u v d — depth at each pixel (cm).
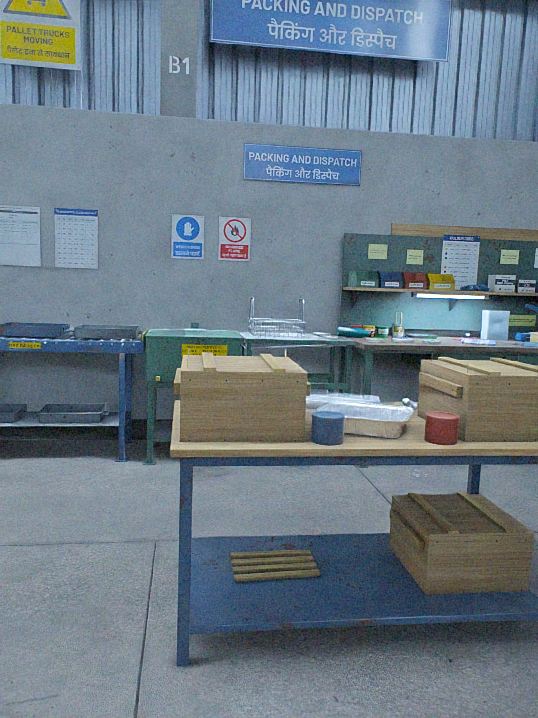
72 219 435.8
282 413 192.4
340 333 442.5
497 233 474.6
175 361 395.1
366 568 237.7
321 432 191.8
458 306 478.1
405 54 503.7
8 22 460.3
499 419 203.0
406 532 232.5
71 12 465.2
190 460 185.4
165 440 402.6
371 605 210.4
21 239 432.9
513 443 202.9
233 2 480.1
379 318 470.5
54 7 463.2
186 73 434.5
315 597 214.3
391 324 472.5
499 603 215.2
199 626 194.0
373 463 194.3
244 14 482.4
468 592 221.3
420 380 233.2
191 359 214.2
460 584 220.5
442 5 502.6
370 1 494.3
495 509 243.5
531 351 415.7
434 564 218.0
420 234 466.3
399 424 202.2
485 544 219.8
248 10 482.4
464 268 474.4
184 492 186.4
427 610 208.6
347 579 228.2
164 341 392.4
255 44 486.4
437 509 241.0
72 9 465.1
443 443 197.1
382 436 203.3
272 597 213.2
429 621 205.0
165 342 392.6
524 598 219.5
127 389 449.8
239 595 213.8
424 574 220.4
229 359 217.9
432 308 475.4
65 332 417.3
